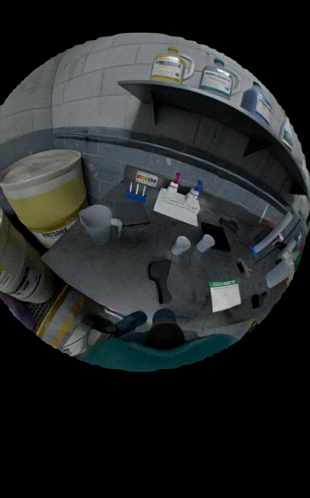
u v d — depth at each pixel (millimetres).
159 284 232
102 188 876
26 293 283
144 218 405
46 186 393
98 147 663
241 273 276
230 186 506
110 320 589
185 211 534
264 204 449
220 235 416
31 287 335
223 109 207
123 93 409
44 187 387
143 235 385
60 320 438
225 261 327
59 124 626
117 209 417
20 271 285
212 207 601
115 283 240
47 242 578
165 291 218
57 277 690
